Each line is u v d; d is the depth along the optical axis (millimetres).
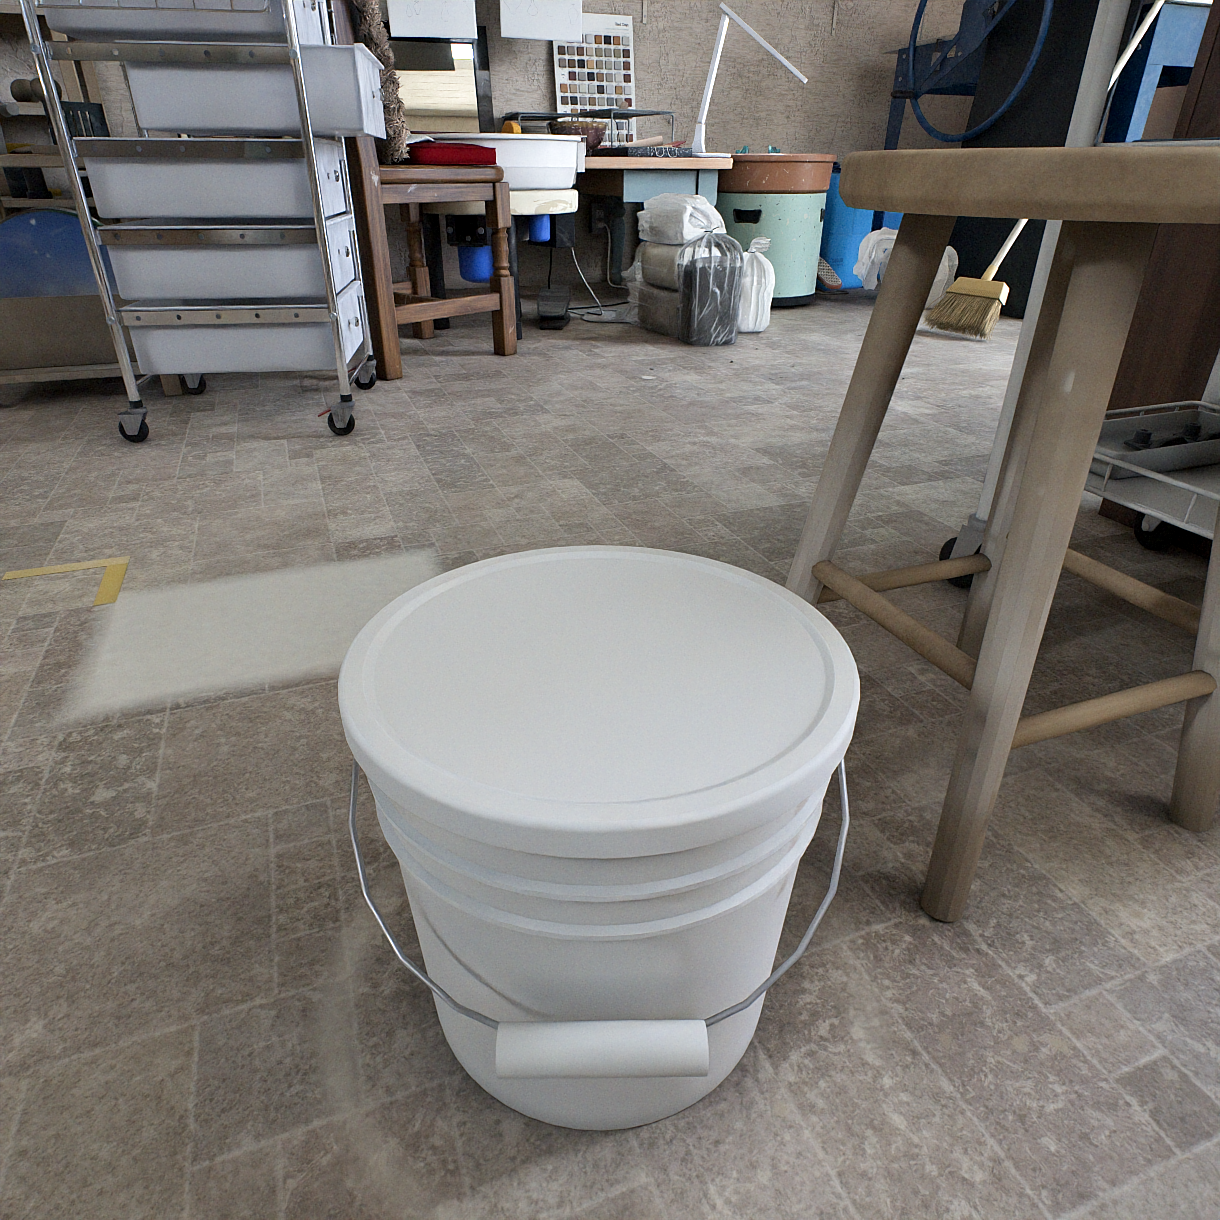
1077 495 450
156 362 1466
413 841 348
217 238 1373
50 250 1696
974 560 742
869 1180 410
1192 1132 431
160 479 1324
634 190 2621
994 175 390
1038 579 464
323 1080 454
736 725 354
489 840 308
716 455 1444
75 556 1062
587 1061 339
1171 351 1064
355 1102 444
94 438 1522
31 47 1203
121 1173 412
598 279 3607
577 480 1328
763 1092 449
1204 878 586
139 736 728
